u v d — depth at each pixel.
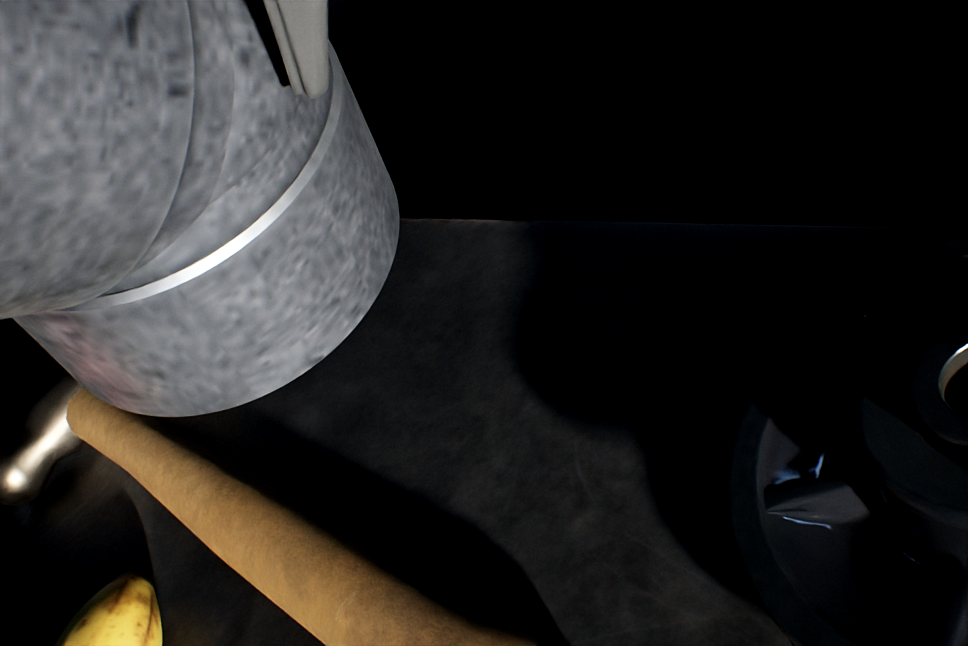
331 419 0.407
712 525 0.276
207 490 0.372
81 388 0.489
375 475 0.368
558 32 2.578
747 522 0.227
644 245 0.372
